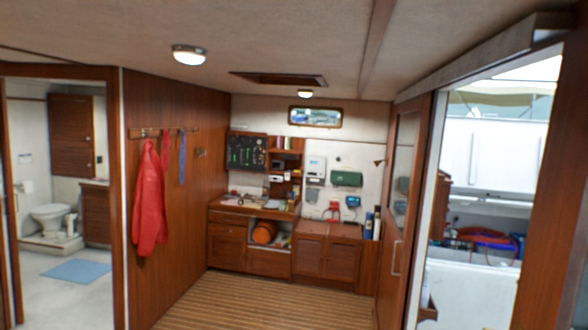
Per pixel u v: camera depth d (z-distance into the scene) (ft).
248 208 10.924
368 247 10.428
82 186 12.366
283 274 11.093
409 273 5.903
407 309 5.884
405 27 2.713
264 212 10.847
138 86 7.116
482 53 2.807
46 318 8.588
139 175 7.267
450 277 7.921
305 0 2.241
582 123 1.825
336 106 11.789
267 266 11.191
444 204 6.048
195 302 9.737
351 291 10.903
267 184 12.759
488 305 7.843
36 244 12.202
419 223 5.613
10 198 7.682
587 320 1.732
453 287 7.943
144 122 7.435
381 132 11.617
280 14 2.580
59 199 13.716
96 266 11.499
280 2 2.311
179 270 9.712
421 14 2.373
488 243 10.005
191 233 10.265
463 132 8.543
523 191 8.243
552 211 2.016
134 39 3.869
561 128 2.004
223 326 8.720
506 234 10.978
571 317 1.750
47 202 13.553
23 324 8.301
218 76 7.176
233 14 2.657
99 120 13.136
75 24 3.325
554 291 1.929
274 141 12.408
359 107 11.637
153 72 7.204
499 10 2.197
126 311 7.418
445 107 5.256
